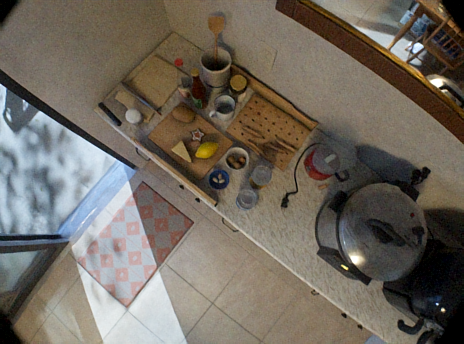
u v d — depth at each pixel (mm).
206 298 1681
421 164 748
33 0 543
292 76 859
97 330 1606
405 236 653
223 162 975
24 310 1610
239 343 1609
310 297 1689
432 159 702
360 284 869
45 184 1855
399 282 782
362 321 836
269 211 931
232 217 924
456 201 755
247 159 945
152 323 1631
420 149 709
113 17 826
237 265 1739
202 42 1060
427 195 855
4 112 2009
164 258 1737
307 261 889
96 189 1850
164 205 1828
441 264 662
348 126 875
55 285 1672
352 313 843
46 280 1678
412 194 695
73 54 791
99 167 1896
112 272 1705
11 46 579
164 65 1074
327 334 1625
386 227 612
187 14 950
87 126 1093
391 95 633
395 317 837
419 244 625
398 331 823
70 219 1791
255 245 1774
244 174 965
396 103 642
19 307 1594
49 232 1766
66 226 1776
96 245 1748
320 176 891
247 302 1678
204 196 884
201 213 1823
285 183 958
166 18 1058
